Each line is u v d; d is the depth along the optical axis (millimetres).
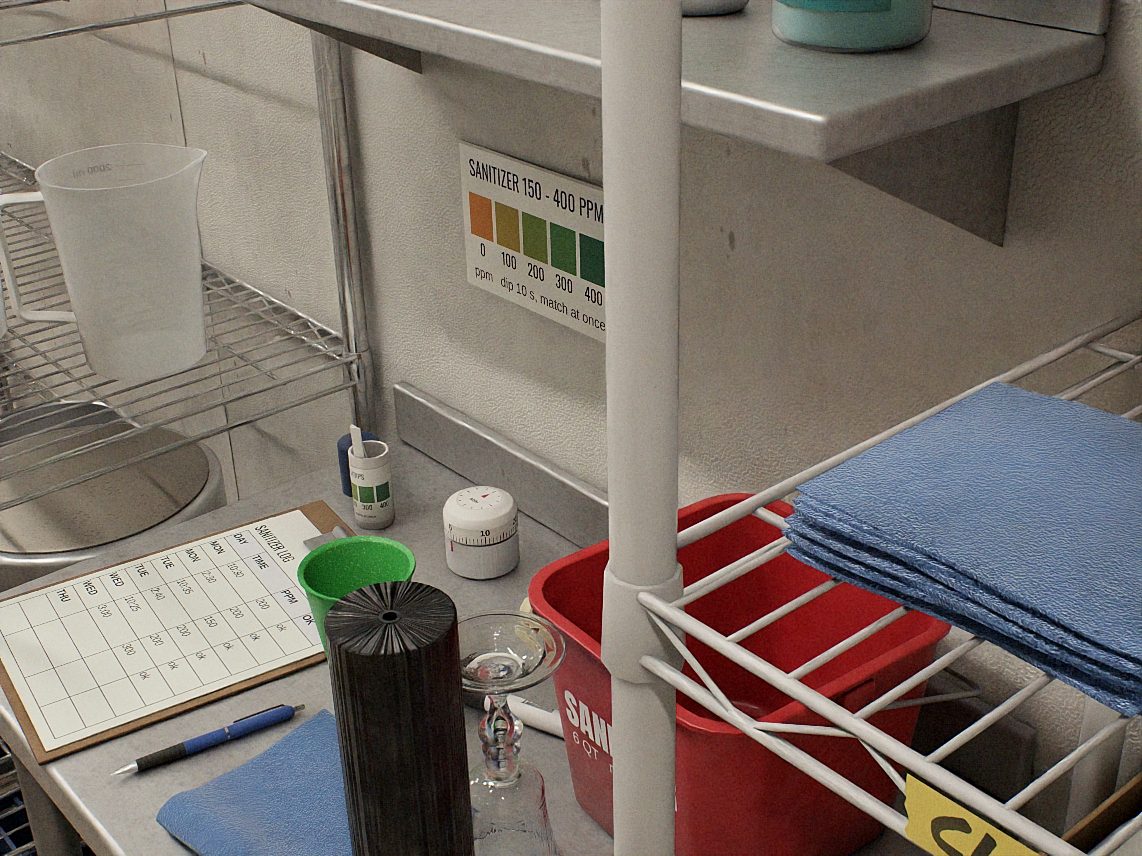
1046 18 775
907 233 908
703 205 1040
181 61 1600
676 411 511
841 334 977
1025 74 725
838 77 697
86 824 992
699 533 570
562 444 1271
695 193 1042
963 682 921
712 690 518
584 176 1132
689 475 1149
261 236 1587
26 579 1446
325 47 1314
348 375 1462
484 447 1341
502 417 1331
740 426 1085
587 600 966
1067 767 445
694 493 1152
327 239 1476
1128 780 911
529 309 1237
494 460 1334
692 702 1056
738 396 1076
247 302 1580
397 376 1455
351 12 900
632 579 533
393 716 755
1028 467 552
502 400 1322
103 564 1271
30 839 1896
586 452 1247
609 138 464
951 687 992
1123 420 580
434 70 1240
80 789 1015
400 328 1421
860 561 525
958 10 816
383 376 1477
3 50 2006
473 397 1358
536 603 908
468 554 1220
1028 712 957
